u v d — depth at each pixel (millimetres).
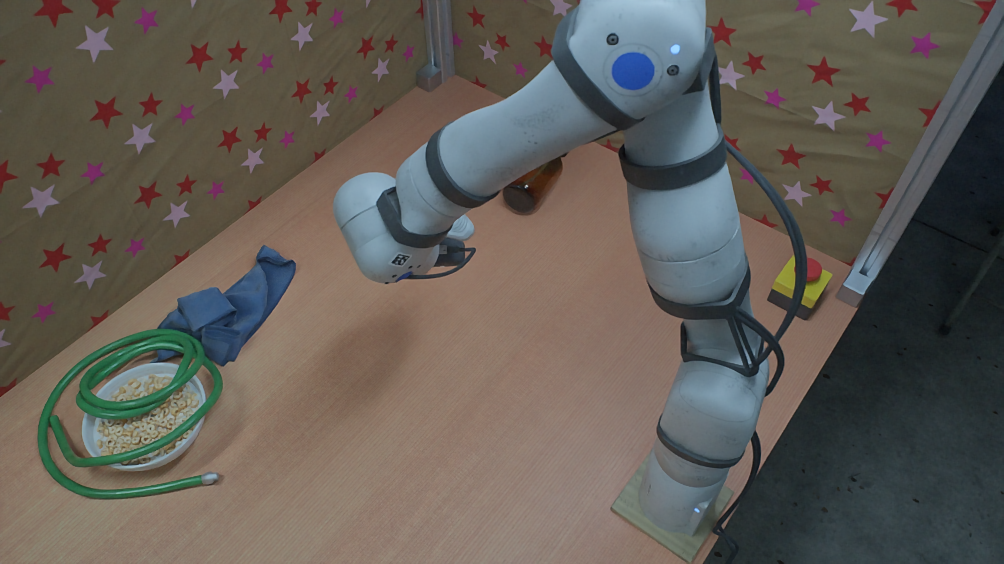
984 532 1894
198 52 1152
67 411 1149
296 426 1130
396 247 697
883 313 2308
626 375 1178
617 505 1041
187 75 1156
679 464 881
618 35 506
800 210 1300
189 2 1099
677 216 637
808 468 2003
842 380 2166
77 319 1211
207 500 1061
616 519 1038
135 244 1231
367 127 1544
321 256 1333
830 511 1931
